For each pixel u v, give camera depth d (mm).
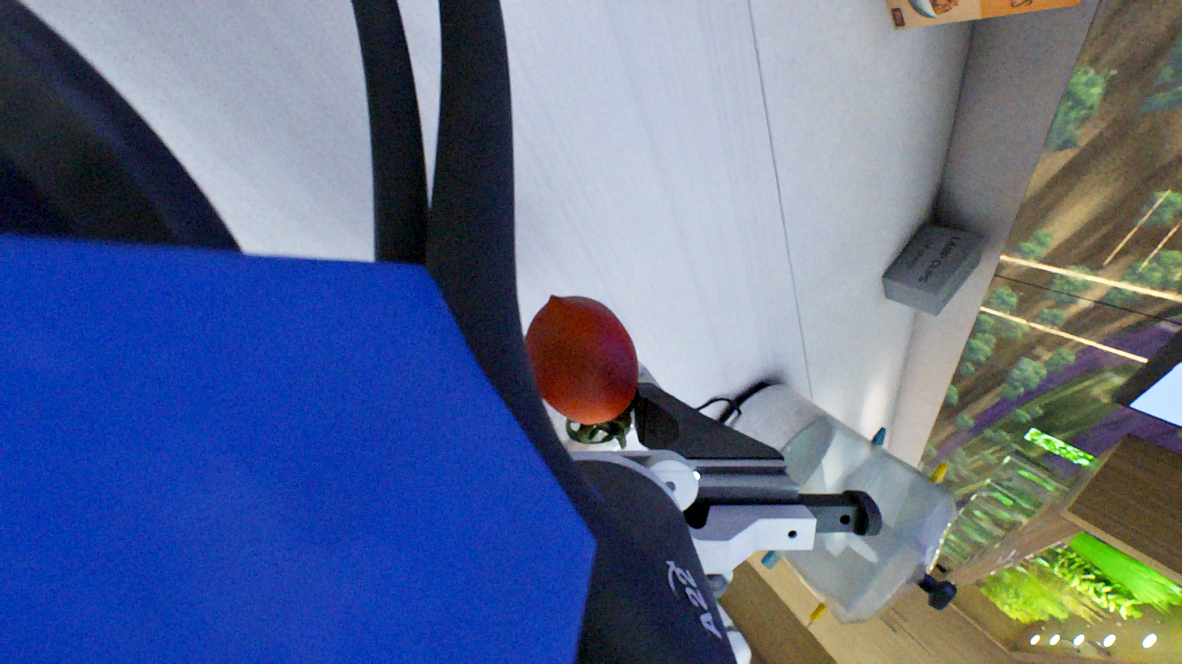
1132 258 585
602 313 169
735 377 631
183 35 180
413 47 226
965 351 971
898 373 1202
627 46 292
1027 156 590
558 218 327
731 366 607
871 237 664
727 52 341
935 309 740
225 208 214
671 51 313
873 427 1365
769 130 416
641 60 303
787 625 2944
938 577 2318
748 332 587
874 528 109
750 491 112
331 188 235
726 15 324
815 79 415
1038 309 751
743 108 380
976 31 534
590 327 161
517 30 249
